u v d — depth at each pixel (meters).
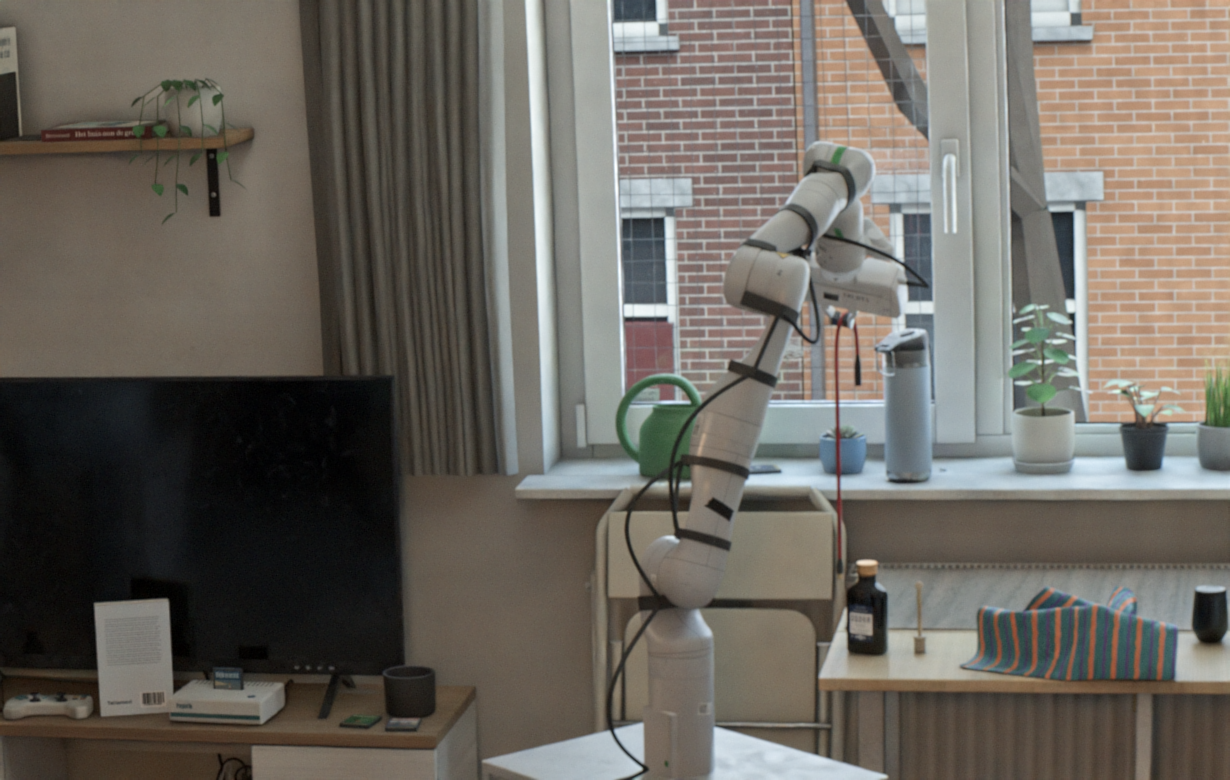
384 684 5.493
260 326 5.775
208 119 5.573
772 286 4.339
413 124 5.526
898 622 4.906
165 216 5.802
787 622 5.353
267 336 5.774
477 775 5.771
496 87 5.489
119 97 5.796
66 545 5.727
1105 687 4.484
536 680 5.707
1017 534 5.381
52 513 5.727
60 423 5.695
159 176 5.794
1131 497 5.185
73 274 5.878
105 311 5.868
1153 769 5.240
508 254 5.604
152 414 5.635
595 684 5.460
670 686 4.387
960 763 5.355
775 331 4.340
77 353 5.899
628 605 5.506
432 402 5.598
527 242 5.590
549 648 5.690
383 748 5.389
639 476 5.572
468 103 5.496
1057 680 4.507
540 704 5.711
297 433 5.553
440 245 5.550
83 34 5.799
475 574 5.714
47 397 5.695
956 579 5.169
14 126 5.805
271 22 5.680
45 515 5.732
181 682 5.830
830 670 4.661
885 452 5.382
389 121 5.548
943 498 5.292
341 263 5.614
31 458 5.724
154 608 5.594
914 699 5.357
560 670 5.689
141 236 5.823
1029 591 5.047
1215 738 5.200
